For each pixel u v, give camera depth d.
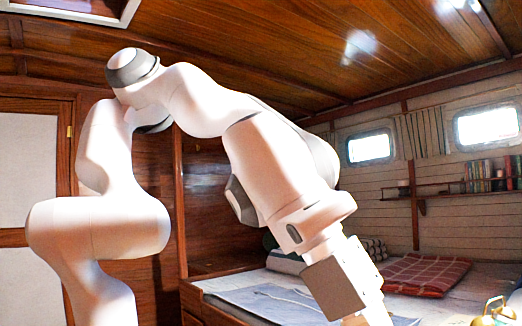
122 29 1.441
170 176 2.406
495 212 1.601
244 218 0.430
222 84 2.227
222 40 1.610
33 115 1.843
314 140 0.474
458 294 1.198
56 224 0.430
